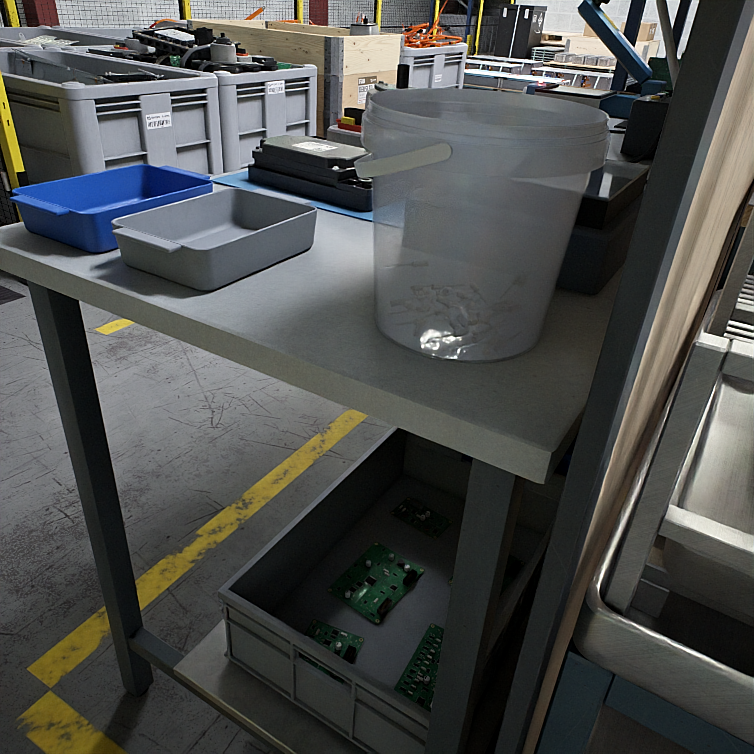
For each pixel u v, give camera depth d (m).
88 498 0.970
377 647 1.105
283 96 3.453
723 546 0.449
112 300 0.671
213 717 1.201
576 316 0.665
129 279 0.681
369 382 0.530
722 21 0.294
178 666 1.069
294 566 1.172
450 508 1.414
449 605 0.637
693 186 0.360
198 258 0.637
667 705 0.523
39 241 0.760
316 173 0.959
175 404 2.071
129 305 0.659
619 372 0.389
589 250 0.687
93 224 0.713
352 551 1.289
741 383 0.818
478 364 0.566
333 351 0.571
